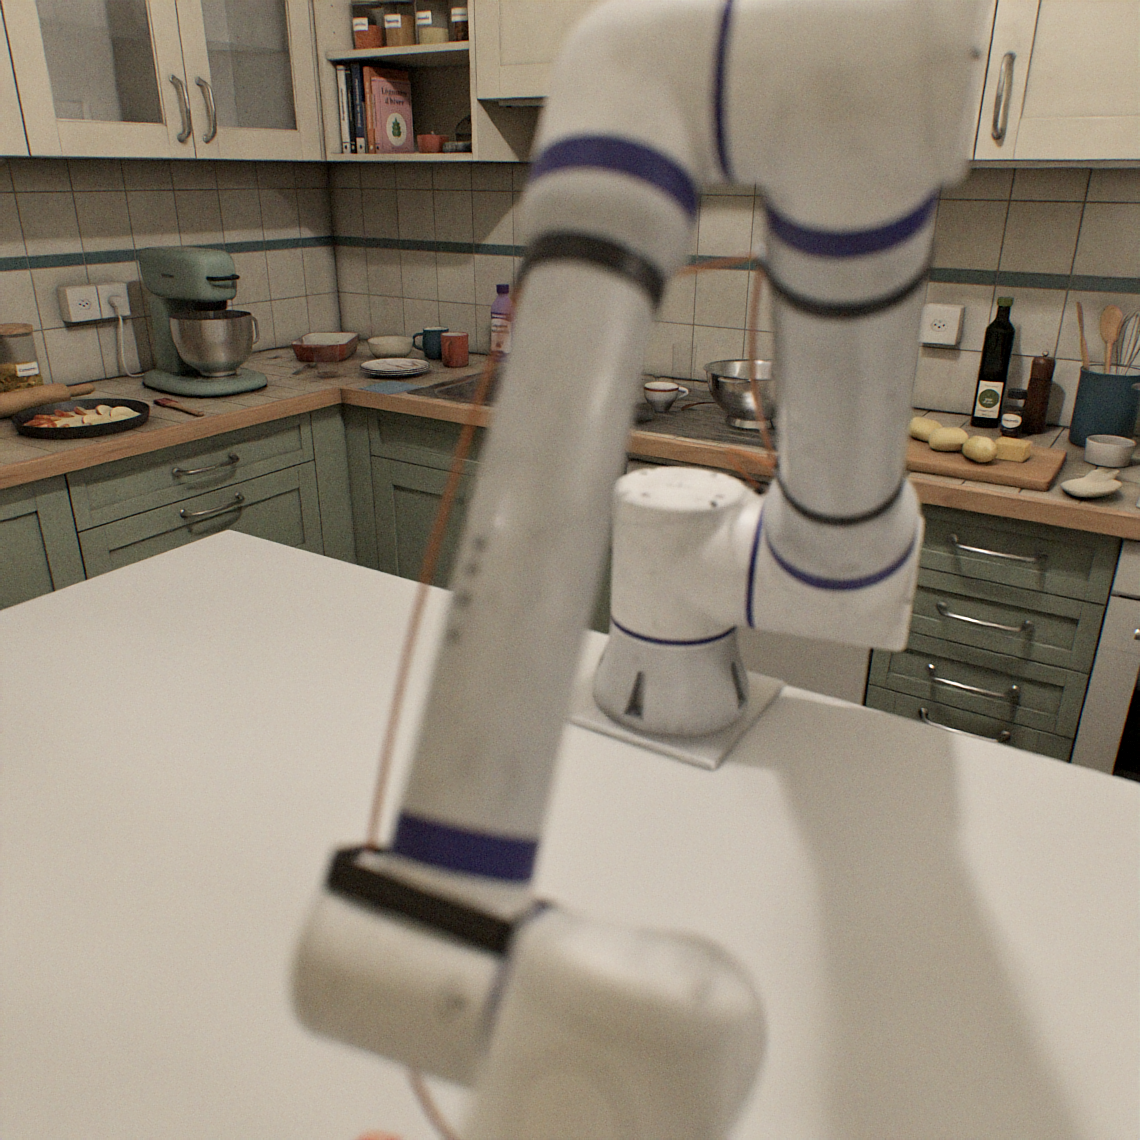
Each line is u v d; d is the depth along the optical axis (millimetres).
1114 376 1953
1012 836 1002
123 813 1030
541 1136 339
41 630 1437
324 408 2577
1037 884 935
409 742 1161
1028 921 888
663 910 899
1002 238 2149
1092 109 1725
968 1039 767
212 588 1584
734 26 563
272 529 2523
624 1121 336
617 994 345
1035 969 835
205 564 1680
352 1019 497
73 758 1126
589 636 1428
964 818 1030
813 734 1182
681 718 1148
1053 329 2151
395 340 2940
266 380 2549
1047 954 851
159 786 1075
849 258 645
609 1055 340
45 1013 786
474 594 540
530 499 544
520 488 547
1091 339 2117
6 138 2007
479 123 2417
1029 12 1724
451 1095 718
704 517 1075
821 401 776
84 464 1998
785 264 680
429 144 2594
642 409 2223
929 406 2349
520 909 513
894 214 618
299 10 2541
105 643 1399
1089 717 1794
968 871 952
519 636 529
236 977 822
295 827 1010
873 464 843
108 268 2586
